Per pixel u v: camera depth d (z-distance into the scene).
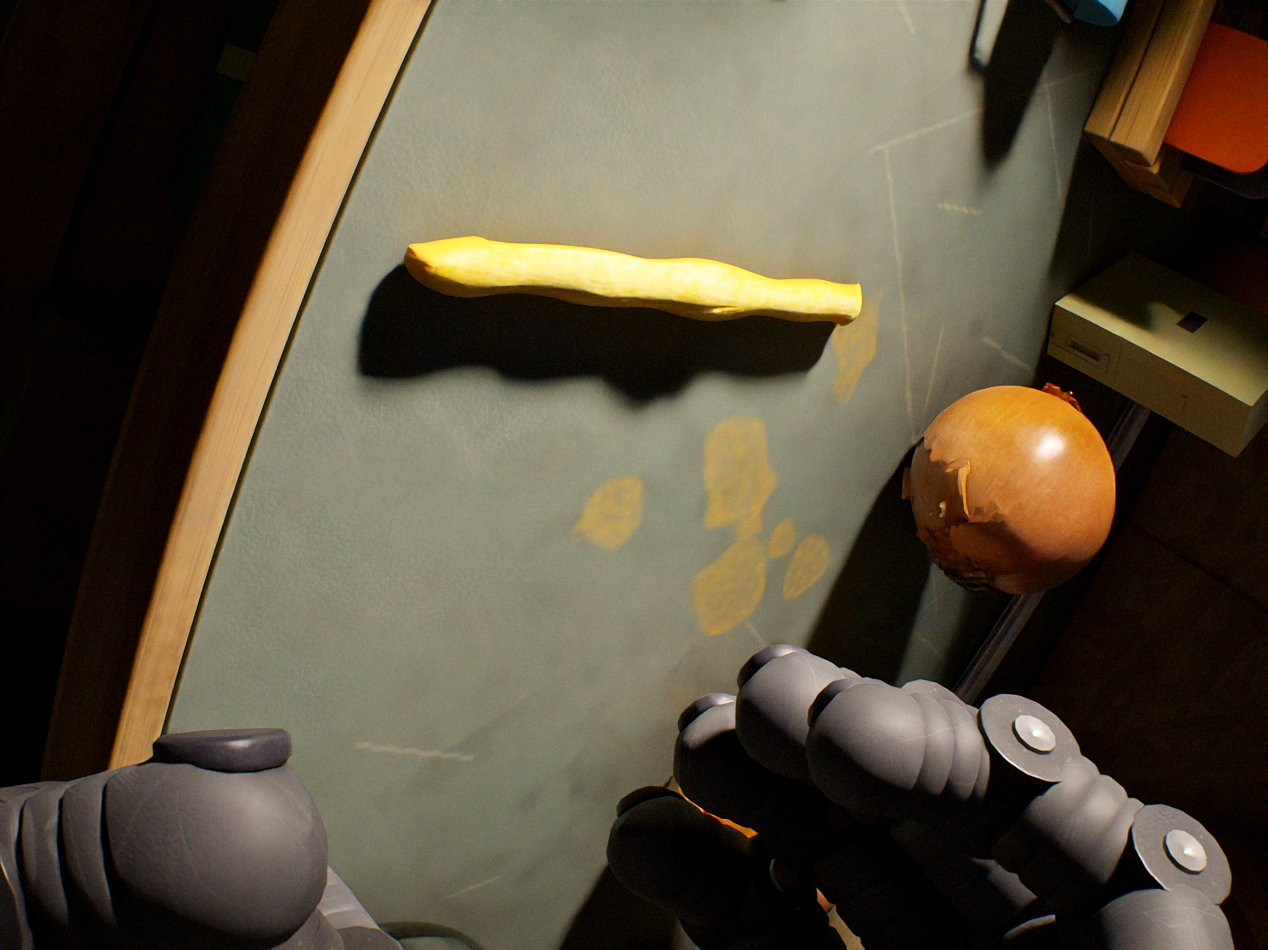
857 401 0.338
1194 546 0.561
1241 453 0.546
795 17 0.244
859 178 0.287
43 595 0.860
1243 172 0.322
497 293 0.218
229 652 0.229
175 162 0.822
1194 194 0.449
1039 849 0.094
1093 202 0.383
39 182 0.751
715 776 0.125
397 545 0.246
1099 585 0.600
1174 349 0.367
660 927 0.445
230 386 0.200
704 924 0.136
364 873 0.297
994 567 0.337
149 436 0.220
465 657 0.279
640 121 0.231
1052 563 0.328
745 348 0.291
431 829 0.306
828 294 0.286
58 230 0.782
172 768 0.064
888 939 0.124
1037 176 0.347
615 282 0.234
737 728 0.117
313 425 0.216
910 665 0.470
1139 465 0.561
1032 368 0.410
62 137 0.746
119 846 0.061
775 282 0.275
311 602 0.238
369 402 0.222
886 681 0.461
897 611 0.433
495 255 0.212
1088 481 0.322
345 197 0.197
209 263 0.209
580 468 0.273
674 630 0.334
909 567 0.420
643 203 0.243
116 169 0.791
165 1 0.748
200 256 0.213
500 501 0.260
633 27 0.217
